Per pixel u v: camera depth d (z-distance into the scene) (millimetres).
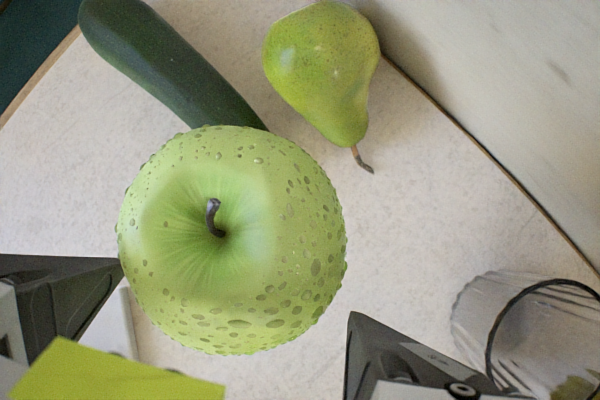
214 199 110
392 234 280
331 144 289
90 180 312
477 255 271
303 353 281
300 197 122
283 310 120
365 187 284
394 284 277
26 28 675
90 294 125
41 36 667
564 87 157
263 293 116
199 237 131
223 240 133
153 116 309
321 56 224
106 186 310
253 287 116
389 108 286
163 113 308
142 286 124
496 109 224
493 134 253
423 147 281
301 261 119
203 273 121
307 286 121
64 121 320
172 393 57
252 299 116
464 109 260
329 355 279
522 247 267
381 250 280
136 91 312
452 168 277
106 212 308
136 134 309
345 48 224
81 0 661
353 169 286
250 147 123
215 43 306
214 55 306
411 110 284
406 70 287
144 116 310
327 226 128
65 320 111
